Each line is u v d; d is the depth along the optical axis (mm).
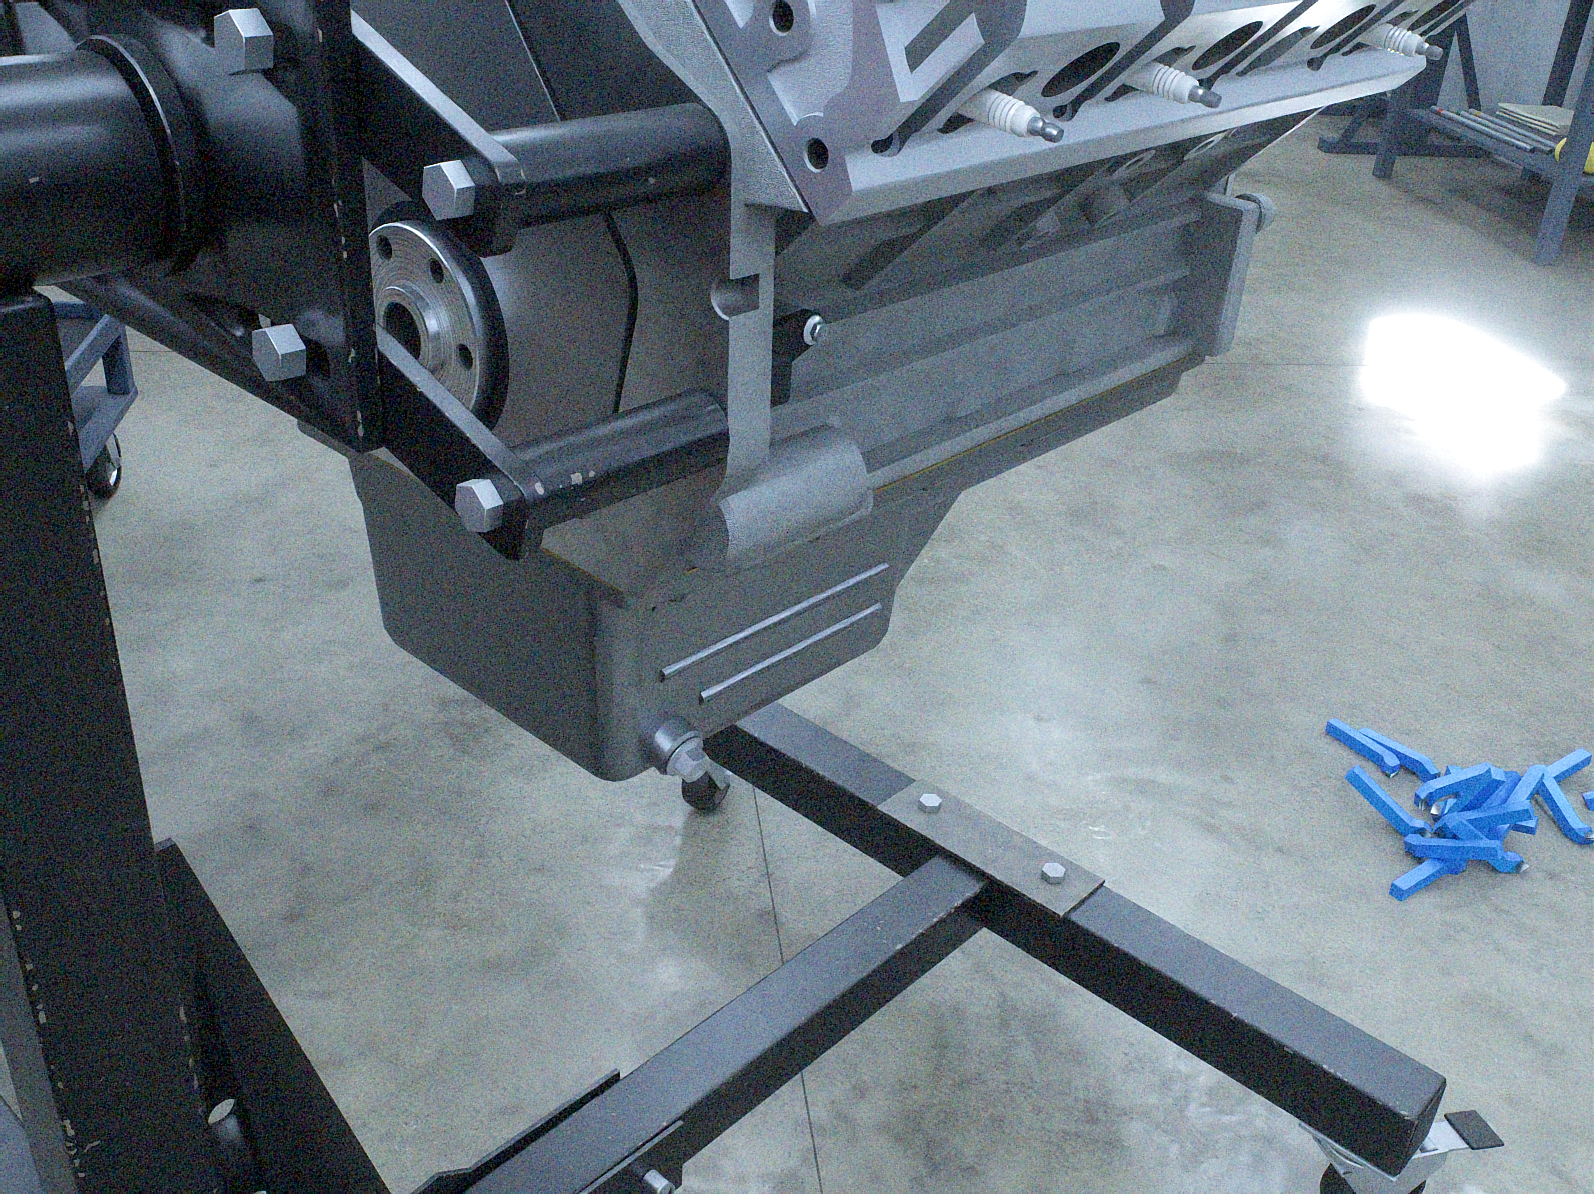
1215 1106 1368
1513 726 1965
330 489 2362
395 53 495
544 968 1470
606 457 547
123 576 2086
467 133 474
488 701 830
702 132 534
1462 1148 1237
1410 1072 1172
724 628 783
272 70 512
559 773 1749
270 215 544
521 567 746
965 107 539
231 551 2167
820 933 1538
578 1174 1046
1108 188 833
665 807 1705
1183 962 1266
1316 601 2236
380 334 554
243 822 1637
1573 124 3811
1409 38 750
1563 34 4637
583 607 721
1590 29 4658
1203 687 2003
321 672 1905
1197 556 2342
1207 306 981
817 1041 1215
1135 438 2747
